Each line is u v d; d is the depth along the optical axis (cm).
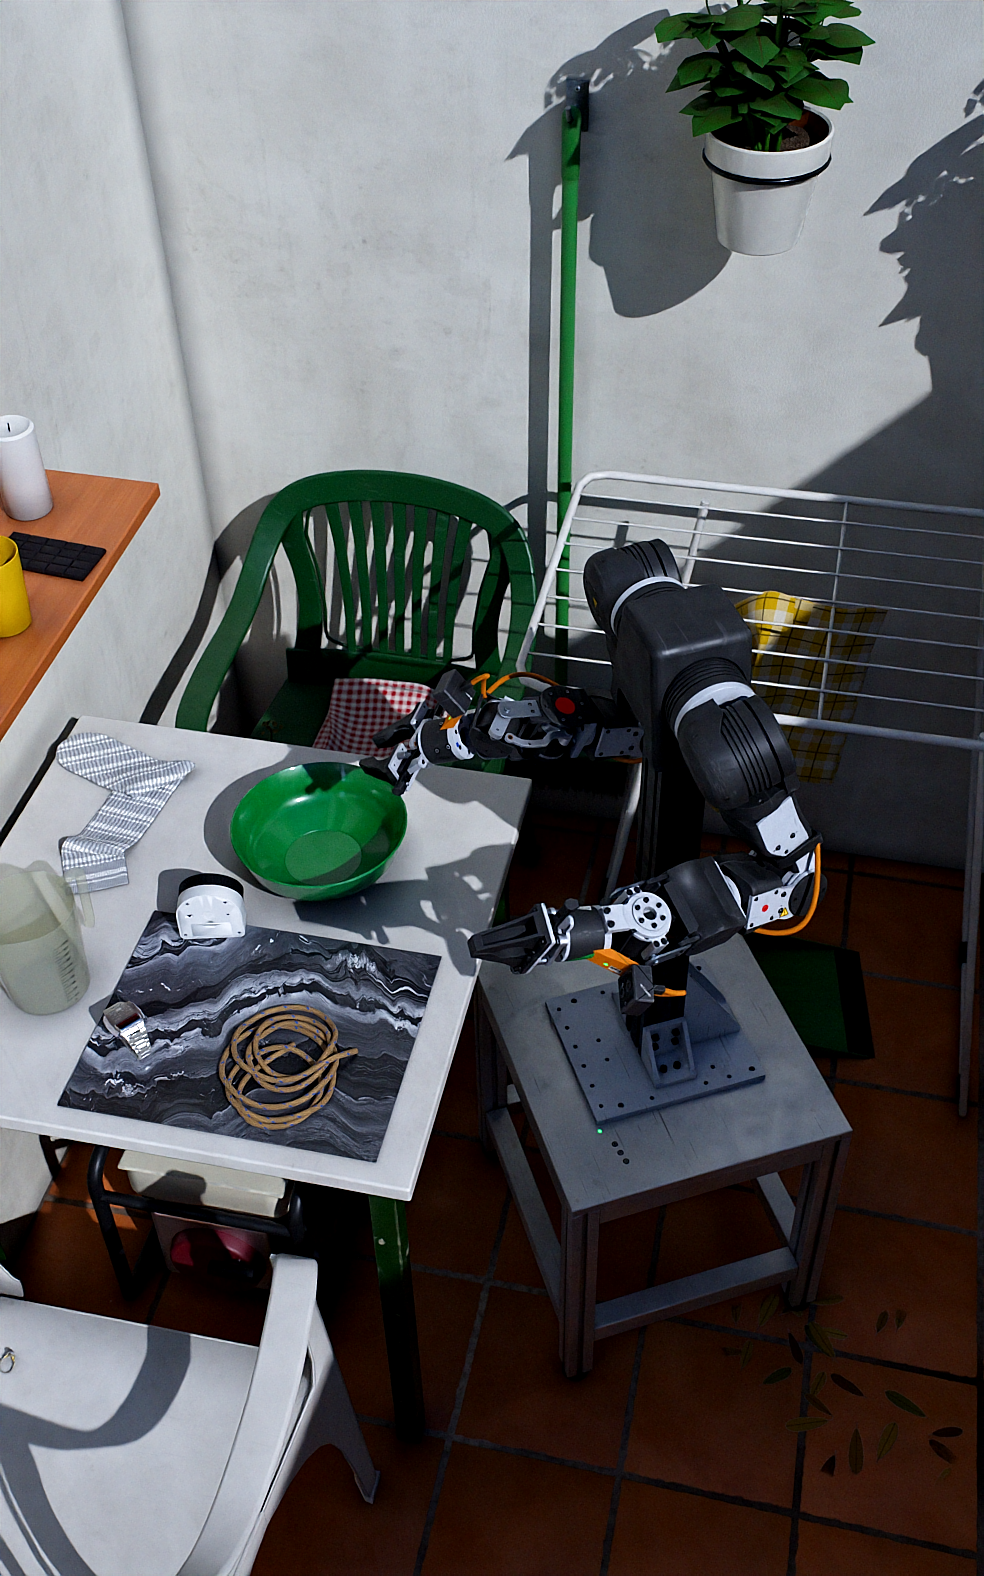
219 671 271.2
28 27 216.5
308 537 286.6
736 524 278.5
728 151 217.0
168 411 277.2
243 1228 235.4
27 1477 199.5
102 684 266.1
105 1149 237.4
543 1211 253.5
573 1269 225.7
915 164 231.8
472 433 277.5
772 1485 237.7
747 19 204.7
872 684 295.6
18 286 222.3
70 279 236.6
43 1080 201.8
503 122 240.3
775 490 258.8
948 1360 250.7
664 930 176.8
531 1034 236.0
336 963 213.7
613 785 318.4
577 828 331.8
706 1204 269.9
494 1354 252.1
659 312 255.1
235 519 301.5
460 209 250.7
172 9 240.0
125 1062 203.0
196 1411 204.5
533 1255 263.8
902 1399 246.4
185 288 270.7
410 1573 230.0
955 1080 286.8
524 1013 238.8
